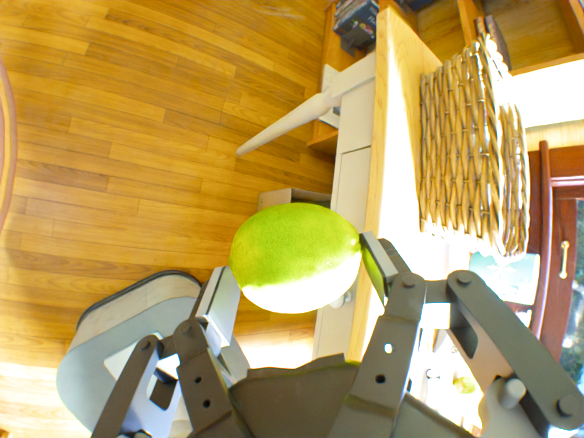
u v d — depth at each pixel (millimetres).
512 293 335
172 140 807
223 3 891
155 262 774
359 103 387
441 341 347
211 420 50
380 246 106
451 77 272
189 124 839
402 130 294
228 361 614
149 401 69
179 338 84
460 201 257
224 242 915
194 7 823
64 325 596
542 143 562
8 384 450
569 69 343
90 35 621
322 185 1191
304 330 1127
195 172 854
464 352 69
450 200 270
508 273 369
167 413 74
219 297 109
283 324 1061
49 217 588
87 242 654
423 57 342
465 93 253
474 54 239
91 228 662
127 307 563
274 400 58
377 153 283
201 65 855
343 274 102
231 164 932
